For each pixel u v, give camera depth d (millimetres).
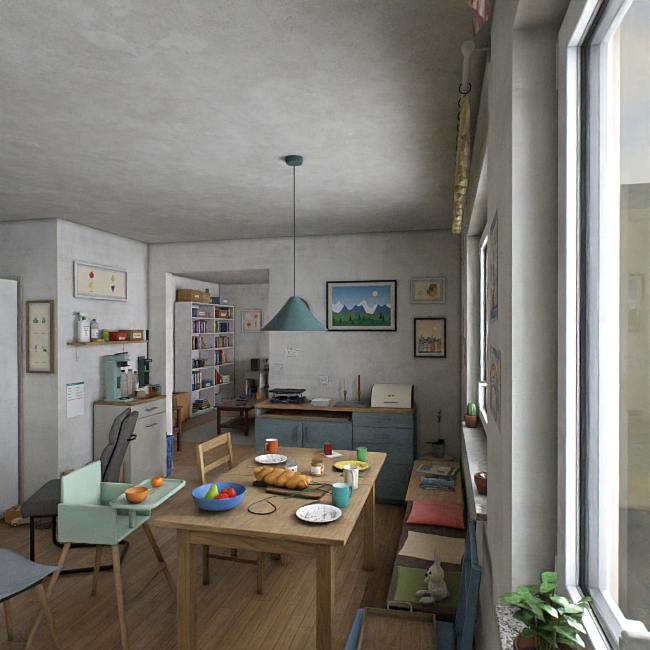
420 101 2029
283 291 5038
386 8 1439
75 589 2969
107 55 1684
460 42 1610
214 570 3200
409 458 4277
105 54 1678
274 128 2301
